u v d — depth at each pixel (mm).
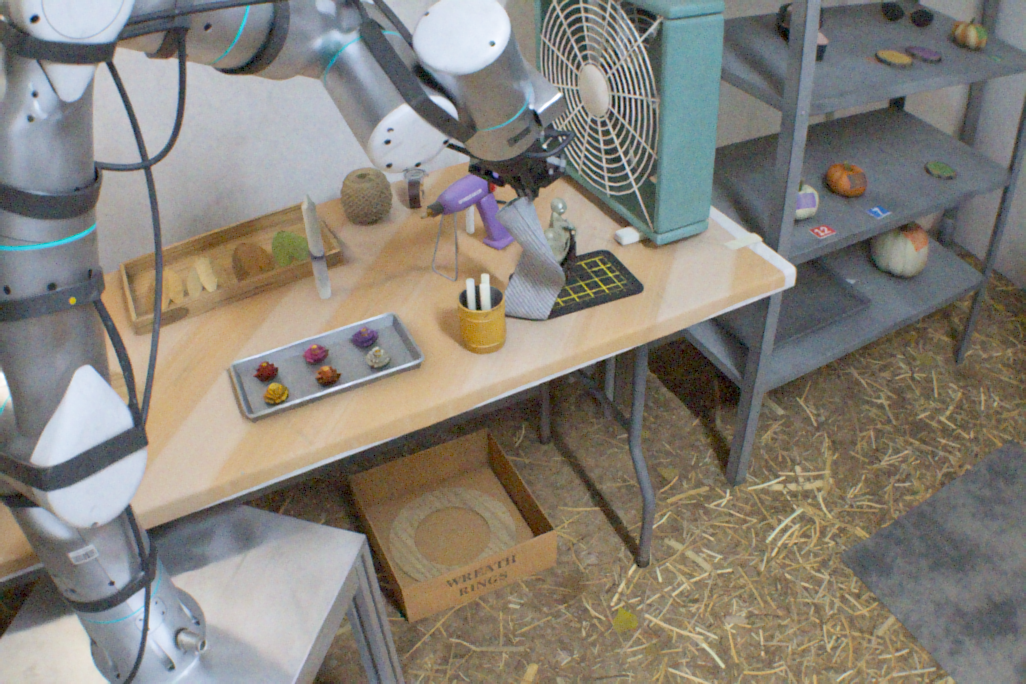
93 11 538
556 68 1536
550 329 1252
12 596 1767
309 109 1523
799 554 1811
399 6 1484
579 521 1925
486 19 793
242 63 759
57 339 625
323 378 1167
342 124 1573
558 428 2150
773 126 2099
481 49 786
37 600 1008
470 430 2164
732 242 1414
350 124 848
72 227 605
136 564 846
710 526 1891
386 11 890
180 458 1078
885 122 2086
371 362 1197
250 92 1445
